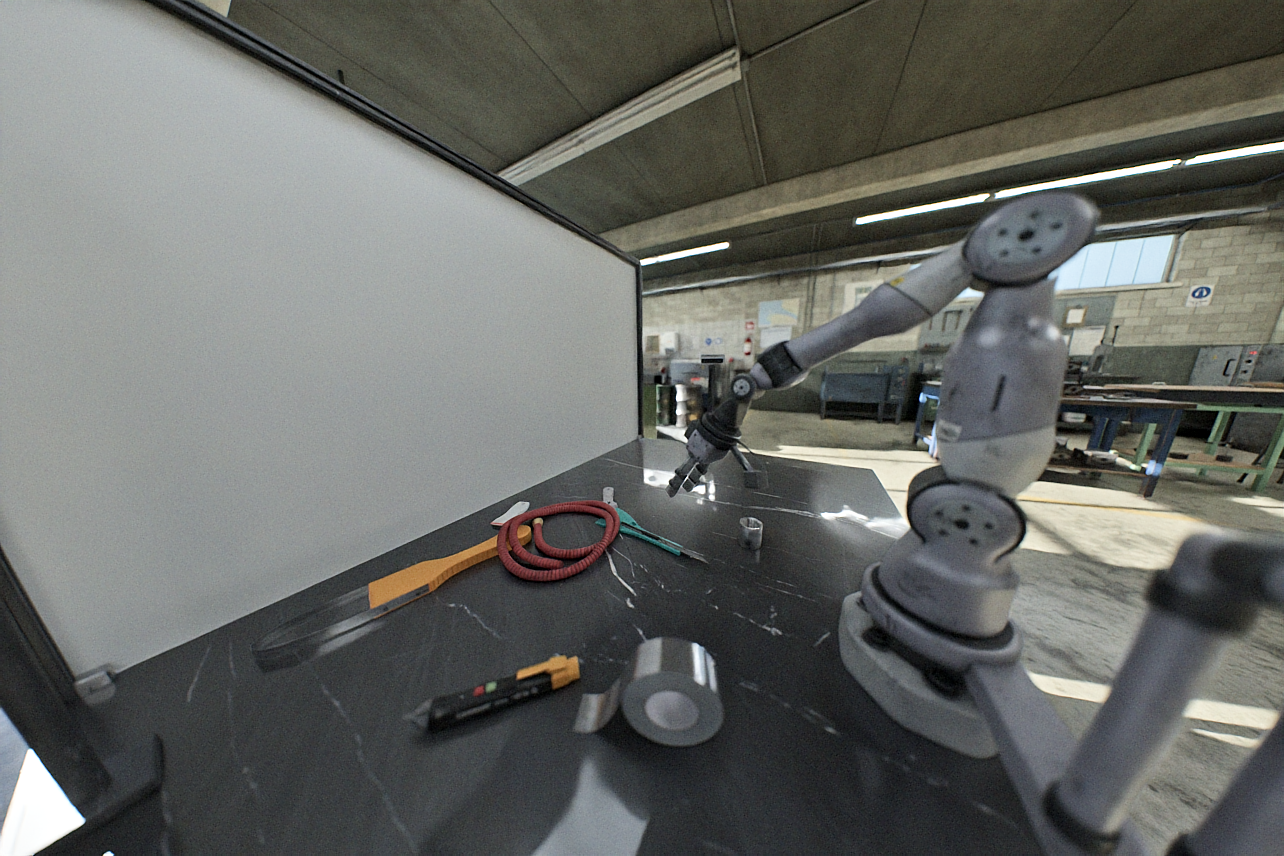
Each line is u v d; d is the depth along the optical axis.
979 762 0.229
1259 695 0.824
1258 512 1.851
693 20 1.773
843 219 4.324
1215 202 3.348
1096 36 1.783
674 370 6.522
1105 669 0.944
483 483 0.673
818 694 0.286
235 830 0.195
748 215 3.672
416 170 0.504
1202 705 0.816
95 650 0.288
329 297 0.426
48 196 0.251
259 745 0.245
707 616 0.381
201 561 0.346
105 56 0.265
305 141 0.389
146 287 0.300
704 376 6.203
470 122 2.526
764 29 1.821
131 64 0.277
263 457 0.384
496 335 0.668
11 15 0.226
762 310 6.222
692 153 2.957
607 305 1.022
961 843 0.188
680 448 1.143
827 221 4.387
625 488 0.782
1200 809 0.613
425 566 0.453
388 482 0.512
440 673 0.310
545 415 0.820
